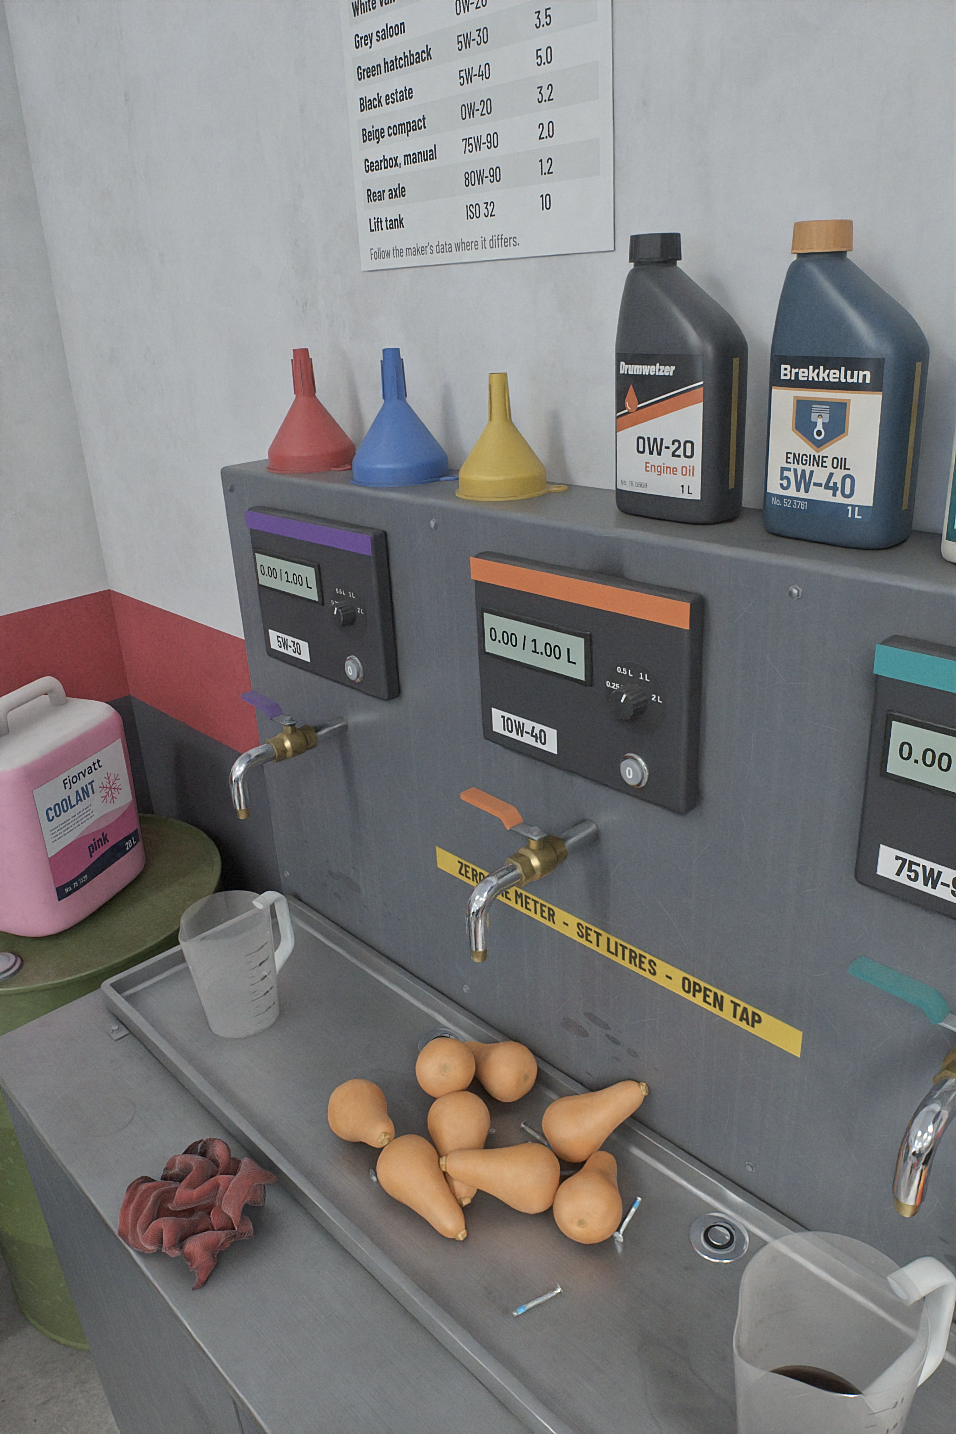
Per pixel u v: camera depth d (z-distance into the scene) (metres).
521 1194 1.011
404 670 1.179
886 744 0.724
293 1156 1.126
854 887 0.817
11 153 1.782
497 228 1.064
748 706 0.839
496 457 1.027
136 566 1.994
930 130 0.735
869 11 0.738
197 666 1.928
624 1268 0.974
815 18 0.767
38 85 1.702
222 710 1.907
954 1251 0.852
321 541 1.177
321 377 1.370
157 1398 1.249
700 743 0.889
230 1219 1.033
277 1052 1.286
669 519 0.897
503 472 1.024
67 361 1.944
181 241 1.521
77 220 1.743
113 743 1.756
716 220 0.884
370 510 1.133
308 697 1.359
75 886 1.702
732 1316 0.919
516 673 1.000
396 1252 1.004
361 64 1.131
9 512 1.947
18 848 1.613
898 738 0.715
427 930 1.321
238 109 1.323
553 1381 0.872
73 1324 1.894
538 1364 0.888
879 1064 0.852
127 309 1.707
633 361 0.871
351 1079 1.235
